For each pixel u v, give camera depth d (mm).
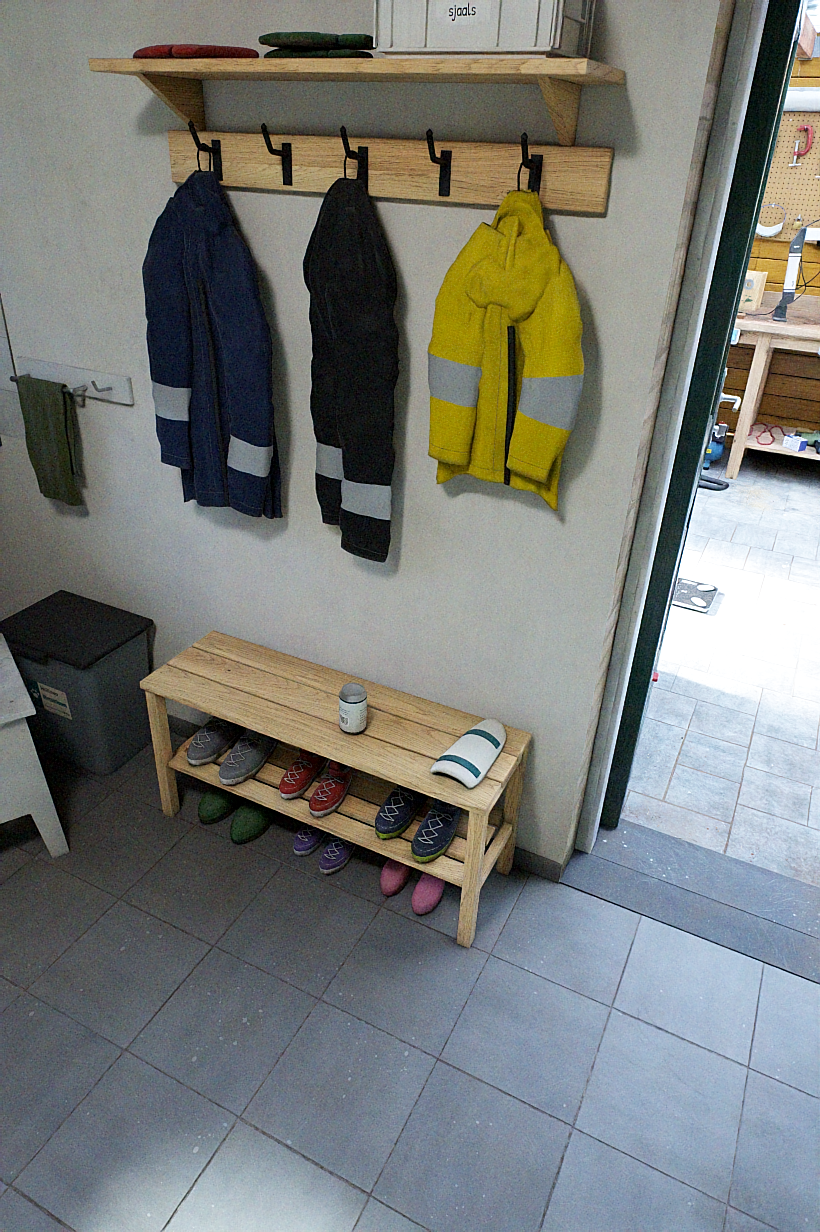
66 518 2492
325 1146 1618
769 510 4570
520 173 1476
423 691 2142
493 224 1454
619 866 2269
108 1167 1572
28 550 2646
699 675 3112
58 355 2214
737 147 1477
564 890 2193
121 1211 1509
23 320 2217
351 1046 1797
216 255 1714
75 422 2295
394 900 2145
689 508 2024
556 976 1966
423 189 1566
